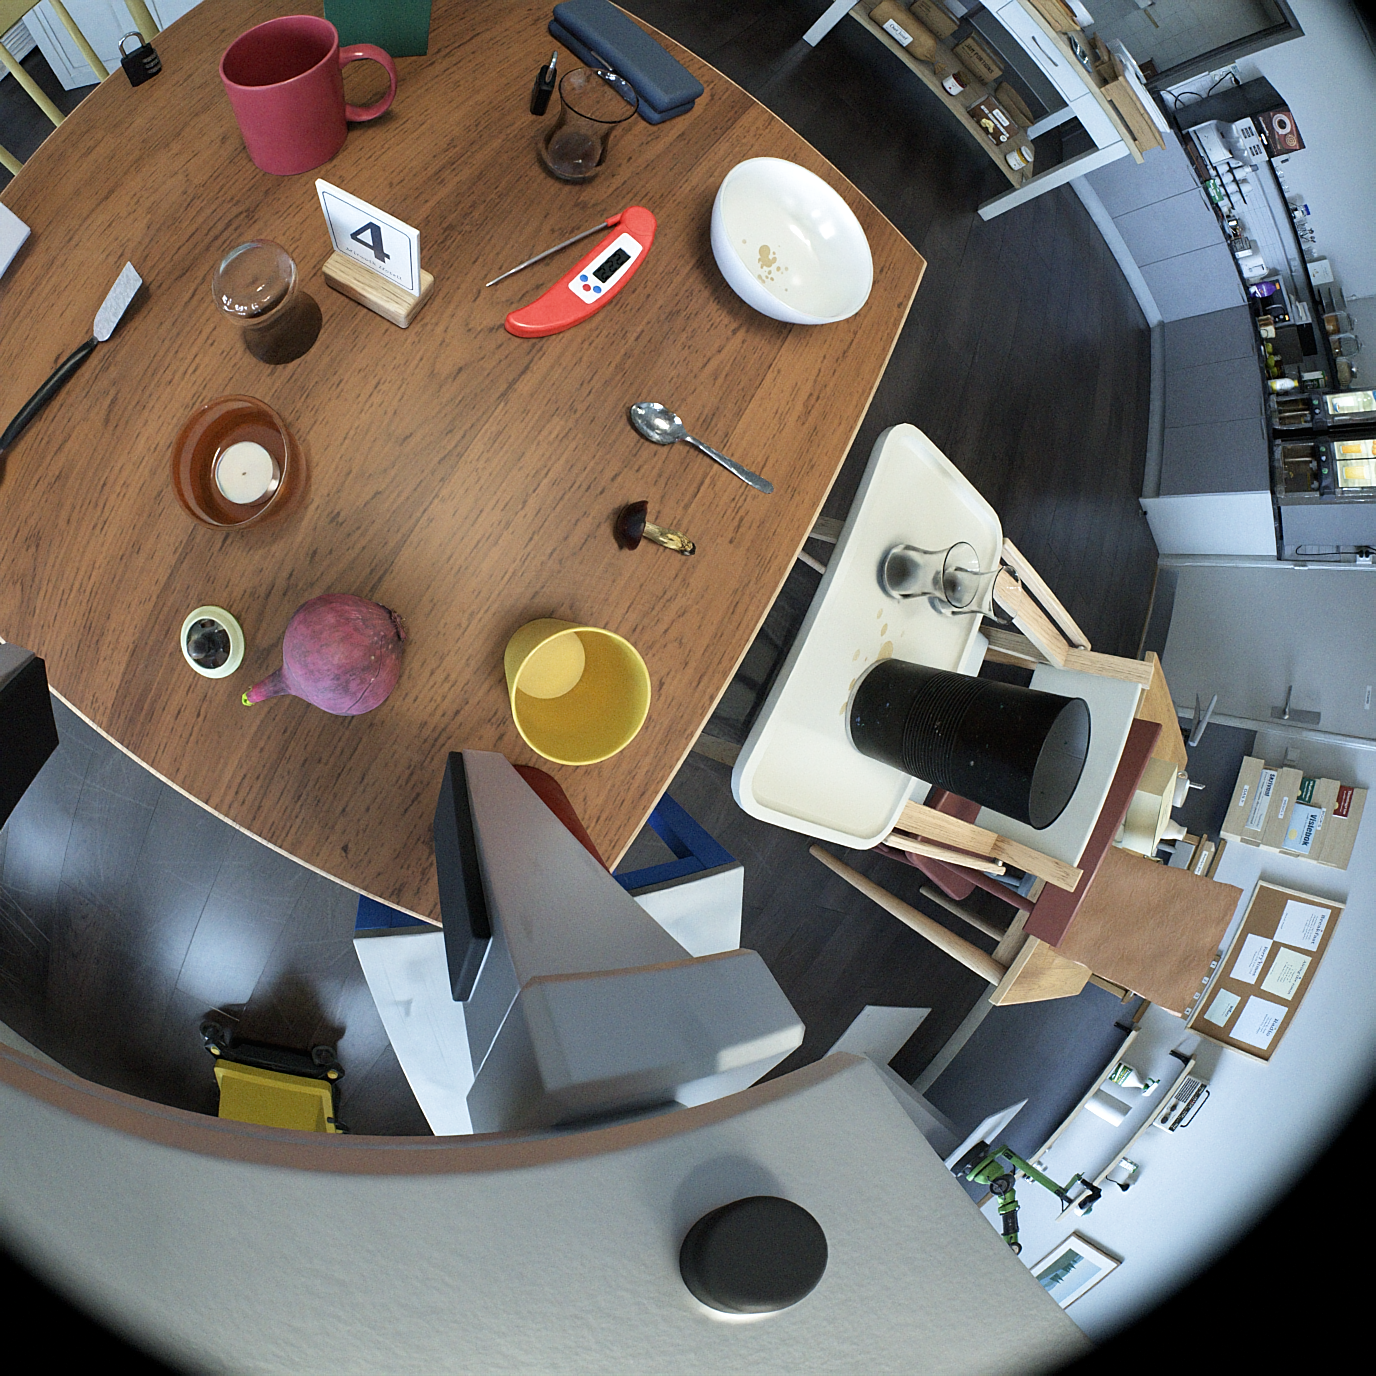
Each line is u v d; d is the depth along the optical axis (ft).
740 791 1.355
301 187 0.971
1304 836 2.605
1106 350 6.683
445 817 0.217
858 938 4.789
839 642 1.497
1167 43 5.223
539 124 1.151
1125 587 6.806
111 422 0.854
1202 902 1.514
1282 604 4.572
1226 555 6.048
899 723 1.303
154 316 0.875
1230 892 1.375
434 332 1.096
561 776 1.203
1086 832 1.582
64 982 2.156
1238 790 3.990
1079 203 6.850
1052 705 0.952
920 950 5.233
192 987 2.670
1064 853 1.622
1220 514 5.637
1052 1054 4.272
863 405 1.479
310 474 1.020
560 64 1.161
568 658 1.192
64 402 0.803
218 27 0.811
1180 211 5.174
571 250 1.190
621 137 1.225
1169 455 6.610
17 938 2.016
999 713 1.046
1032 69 7.021
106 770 2.592
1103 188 6.179
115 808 2.597
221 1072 2.269
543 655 1.174
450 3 1.042
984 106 4.109
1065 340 6.053
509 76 1.117
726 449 1.327
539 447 1.177
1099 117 3.068
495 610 1.152
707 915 1.597
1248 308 5.184
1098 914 2.102
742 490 1.343
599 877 0.176
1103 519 6.393
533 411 1.171
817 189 1.226
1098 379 6.463
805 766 1.471
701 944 1.595
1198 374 6.304
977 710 1.104
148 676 0.896
